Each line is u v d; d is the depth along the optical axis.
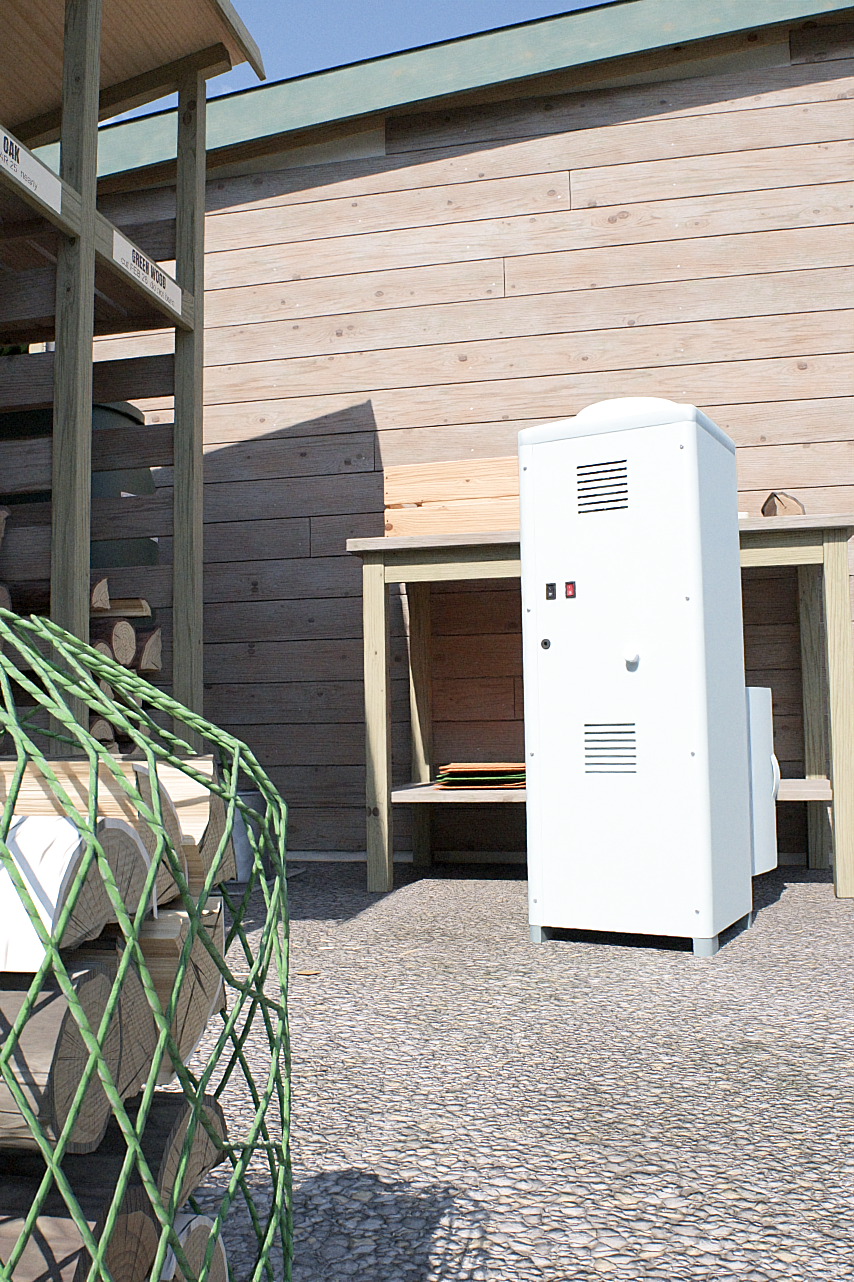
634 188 2.948
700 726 1.719
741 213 2.879
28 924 0.362
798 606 2.712
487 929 1.964
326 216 3.143
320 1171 0.891
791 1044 1.218
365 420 3.072
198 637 2.355
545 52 2.906
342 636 3.043
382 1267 0.726
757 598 2.803
